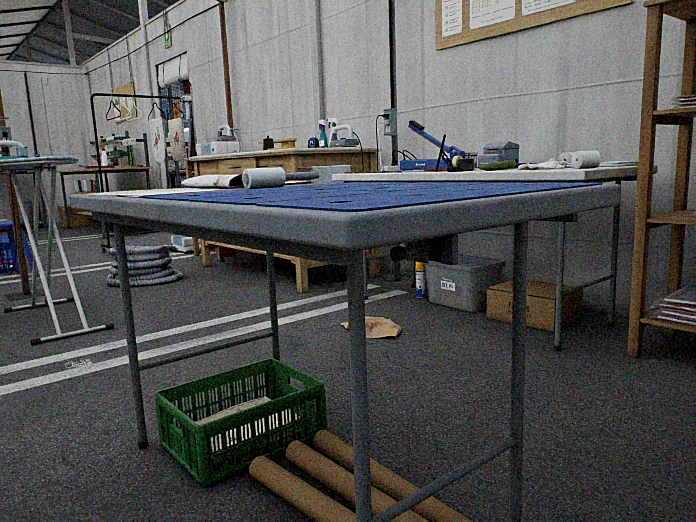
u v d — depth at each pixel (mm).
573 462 1423
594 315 2713
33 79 8419
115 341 2598
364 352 775
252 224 731
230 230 785
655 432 1559
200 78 5855
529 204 786
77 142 8913
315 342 2469
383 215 607
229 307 3153
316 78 4240
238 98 5289
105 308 3245
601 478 1348
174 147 5746
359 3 3806
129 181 8125
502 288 2675
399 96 3646
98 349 2489
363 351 772
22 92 8347
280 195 965
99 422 1760
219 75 5521
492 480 1358
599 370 2021
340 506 1188
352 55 3936
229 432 1399
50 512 1299
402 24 3534
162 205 975
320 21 4169
